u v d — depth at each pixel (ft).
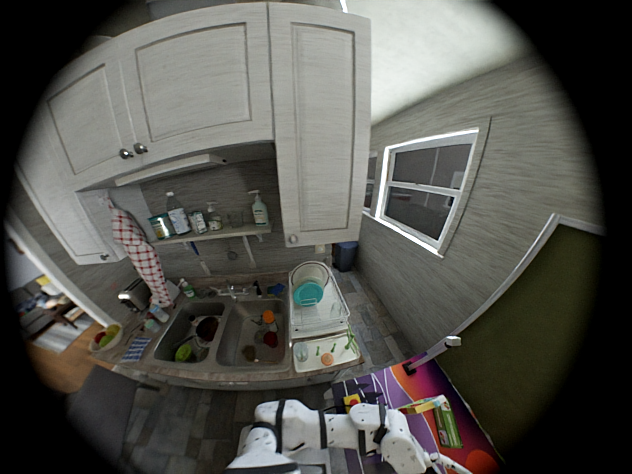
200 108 0.757
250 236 2.509
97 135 0.565
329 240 1.589
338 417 0.749
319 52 0.668
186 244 2.341
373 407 0.743
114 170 0.766
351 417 0.692
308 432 0.658
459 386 1.011
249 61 0.645
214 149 0.995
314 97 0.864
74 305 3.497
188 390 2.387
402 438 0.440
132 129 0.669
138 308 1.888
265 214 2.021
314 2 0.482
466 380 0.953
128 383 1.492
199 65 0.581
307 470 0.892
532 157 0.792
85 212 0.832
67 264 1.575
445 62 1.060
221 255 2.610
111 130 0.599
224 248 2.543
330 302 2.529
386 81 1.913
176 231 1.823
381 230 5.308
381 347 3.694
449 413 0.769
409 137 3.036
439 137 2.275
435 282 2.895
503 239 1.376
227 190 2.031
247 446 0.447
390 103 2.722
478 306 1.761
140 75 0.486
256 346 2.186
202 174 1.822
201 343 2.038
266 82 0.755
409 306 3.824
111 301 2.681
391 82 1.910
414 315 3.571
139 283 2.038
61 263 1.431
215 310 2.612
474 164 1.654
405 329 3.911
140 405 1.645
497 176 1.335
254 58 0.639
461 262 2.201
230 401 2.382
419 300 3.420
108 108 0.505
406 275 4.017
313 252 2.910
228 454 1.355
